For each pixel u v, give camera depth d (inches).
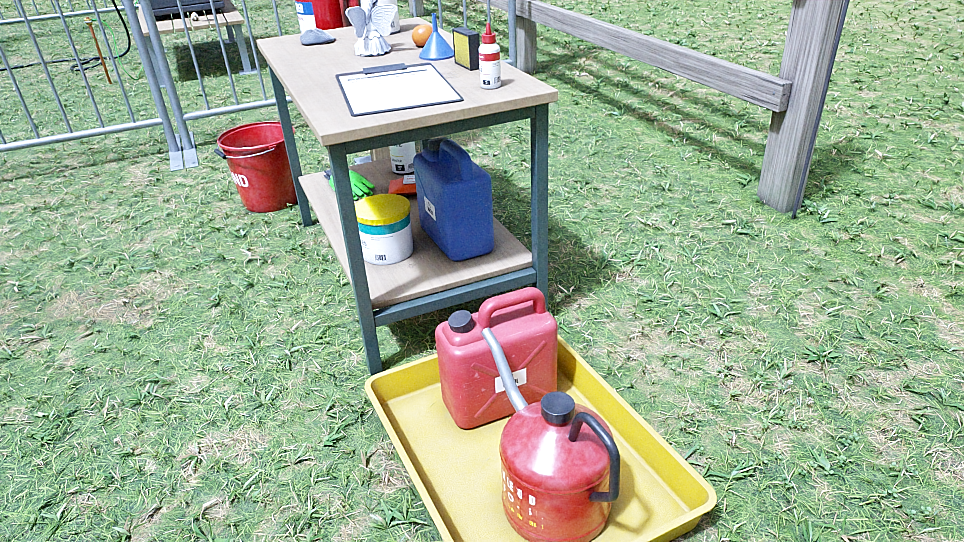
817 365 59.81
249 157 86.81
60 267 81.10
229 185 100.68
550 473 41.77
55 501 51.33
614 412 53.83
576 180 93.99
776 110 78.73
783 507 47.40
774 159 83.02
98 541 48.03
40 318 72.86
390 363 63.21
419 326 67.94
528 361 53.48
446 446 53.66
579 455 42.24
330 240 69.56
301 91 57.82
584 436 43.03
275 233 86.77
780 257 75.37
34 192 101.90
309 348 65.83
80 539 48.26
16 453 55.86
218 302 73.67
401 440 54.47
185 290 76.14
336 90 57.52
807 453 51.40
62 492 52.04
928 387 56.73
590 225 84.08
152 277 78.13
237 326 69.63
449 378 52.77
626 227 83.15
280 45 72.98
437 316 69.25
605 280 73.29
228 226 89.17
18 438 57.35
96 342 68.56
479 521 47.48
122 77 157.68
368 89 56.68
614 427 54.12
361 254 55.19
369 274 63.40
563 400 43.10
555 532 44.06
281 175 89.99
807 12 73.24
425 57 64.37
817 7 71.96
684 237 80.30
